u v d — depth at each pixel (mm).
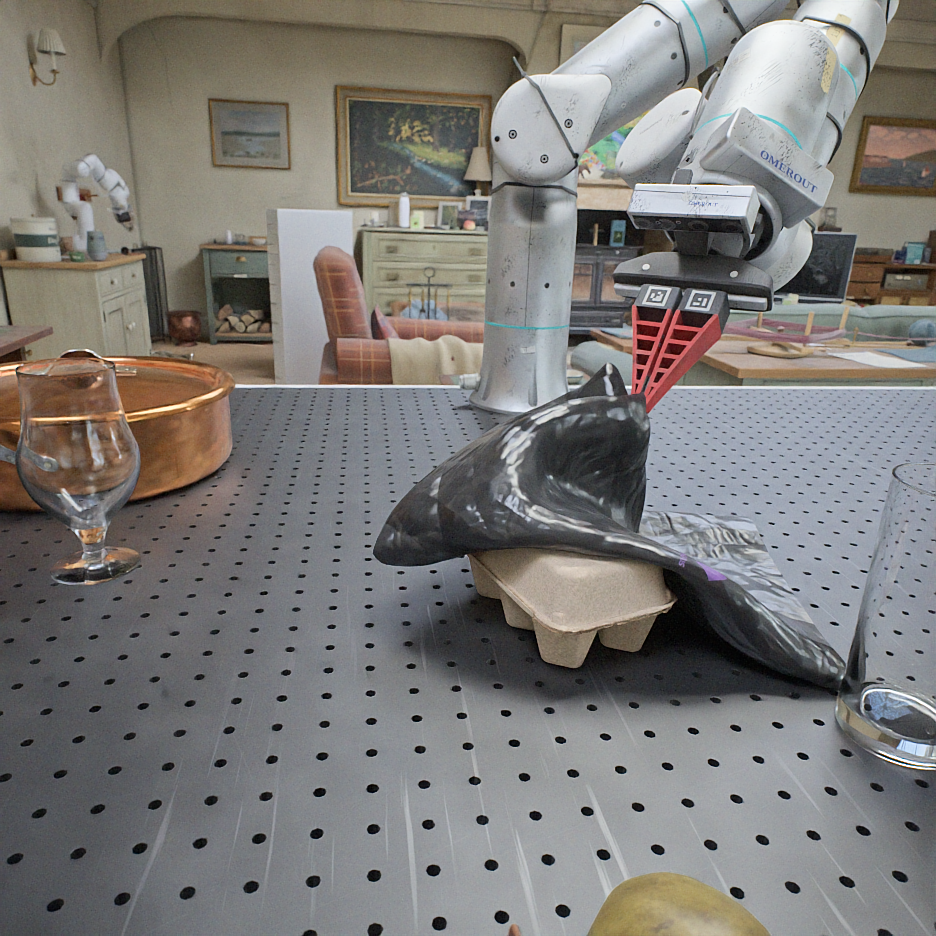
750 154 537
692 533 637
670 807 350
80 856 318
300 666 447
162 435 673
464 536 462
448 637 484
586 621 432
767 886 310
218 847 319
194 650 459
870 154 6788
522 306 999
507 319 1012
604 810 347
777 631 439
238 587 537
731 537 630
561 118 858
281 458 817
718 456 880
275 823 333
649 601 451
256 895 297
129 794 346
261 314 6185
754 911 299
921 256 6849
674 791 360
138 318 4422
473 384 1075
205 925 284
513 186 986
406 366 2789
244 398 1066
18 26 3878
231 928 284
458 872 311
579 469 531
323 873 308
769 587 562
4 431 612
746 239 580
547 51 5577
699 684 444
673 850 326
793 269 740
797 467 851
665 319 559
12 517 641
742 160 544
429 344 2825
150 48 5640
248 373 5056
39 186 4102
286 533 629
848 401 1185
